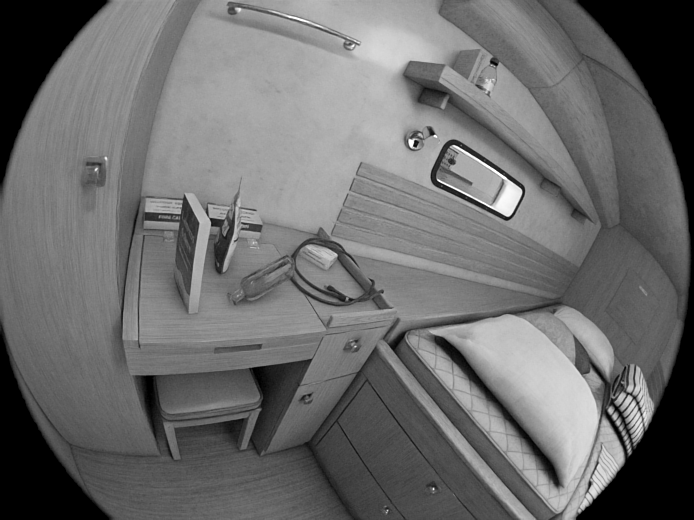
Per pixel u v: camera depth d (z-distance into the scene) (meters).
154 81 0.355
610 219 1.393
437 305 0.953
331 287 0.686
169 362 0.408
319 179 0.865
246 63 0.619
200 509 0.591
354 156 0.854
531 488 0.362
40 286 0.250
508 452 0.453
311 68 0.675
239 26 0.549
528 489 0.369
